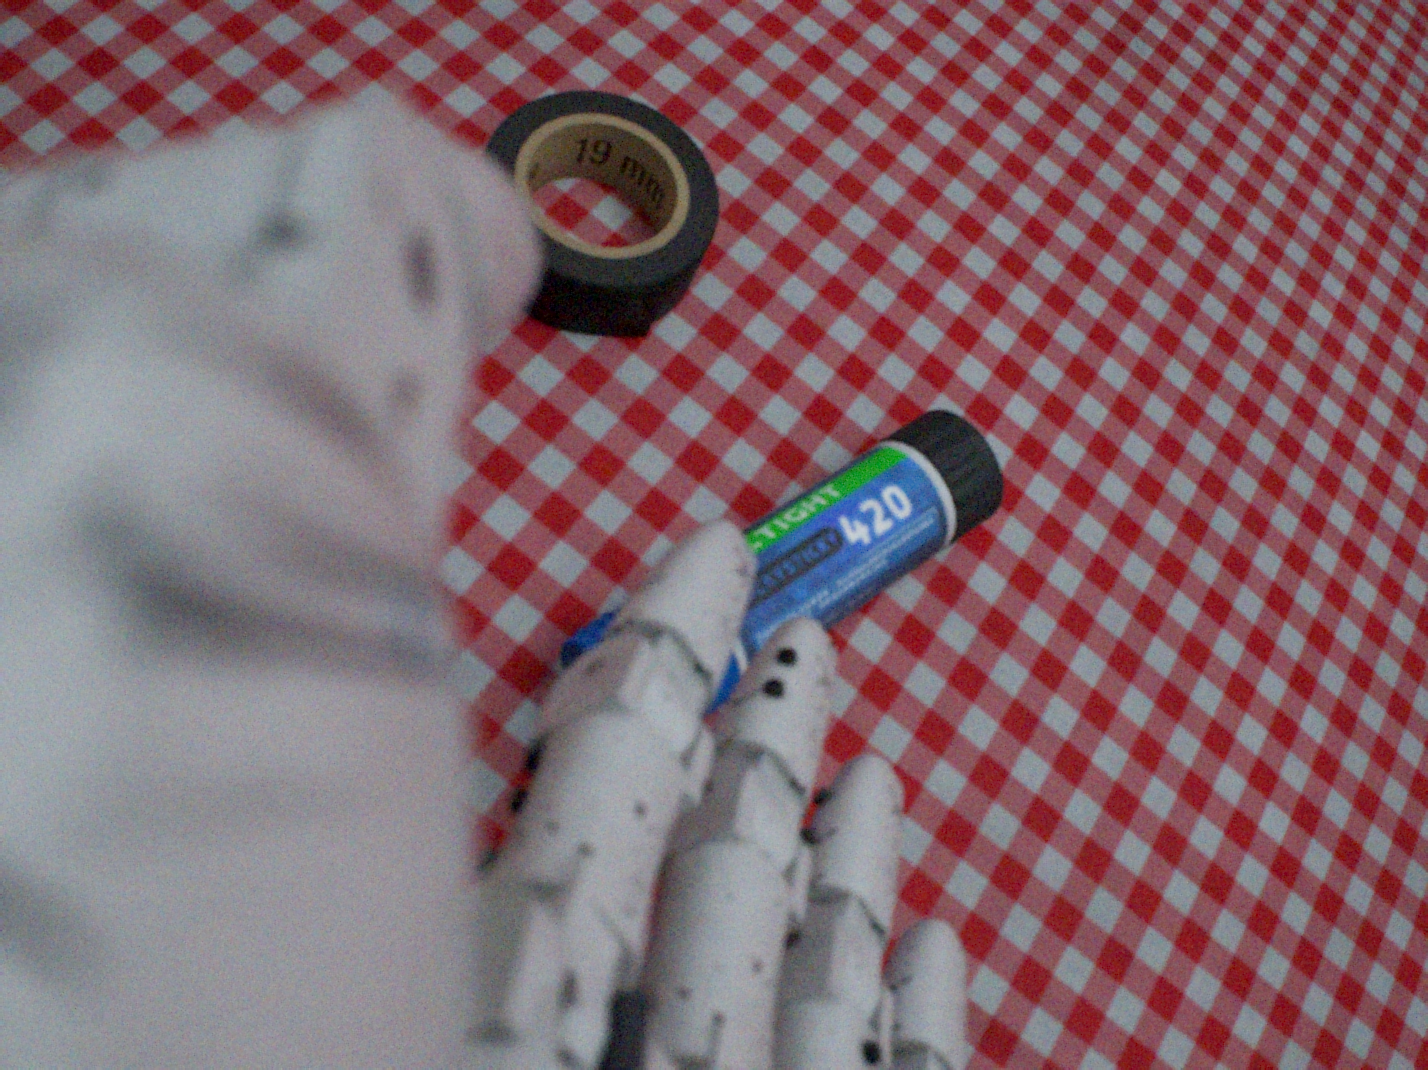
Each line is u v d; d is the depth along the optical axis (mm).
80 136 231
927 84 304
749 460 249
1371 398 314
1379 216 345
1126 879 240
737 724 140
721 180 273
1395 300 333
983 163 300
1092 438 278
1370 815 264
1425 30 399
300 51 253
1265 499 288
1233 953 242
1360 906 255
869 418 261
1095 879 238
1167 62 339
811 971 126
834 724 234
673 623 127
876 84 299
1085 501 271
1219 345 302
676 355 253
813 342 264
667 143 248
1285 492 291
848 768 162
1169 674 261
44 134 229
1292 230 328
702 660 128
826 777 230
